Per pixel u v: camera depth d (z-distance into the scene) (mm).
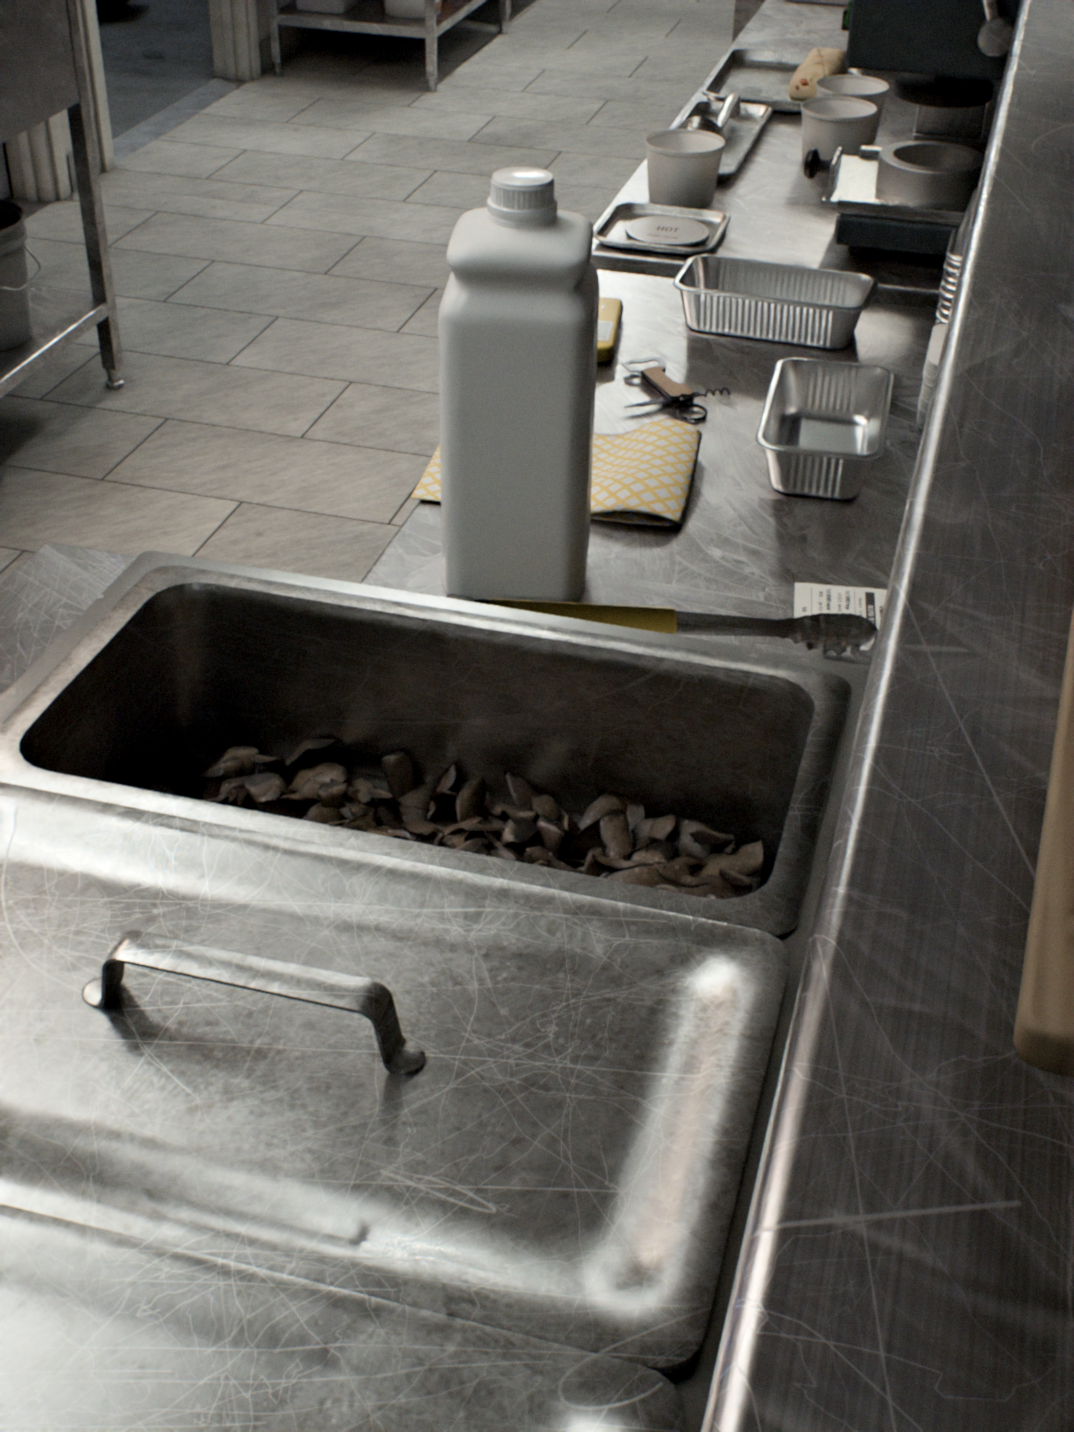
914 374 1665
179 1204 492
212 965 543
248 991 570
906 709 261
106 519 3274
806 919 607
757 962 580
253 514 3303
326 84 5819
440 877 613
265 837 630
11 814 639
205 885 613
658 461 1451
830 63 2444
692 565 1350
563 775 784
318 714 804
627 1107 531
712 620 1247
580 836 765
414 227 4665
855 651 1243
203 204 4783
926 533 307
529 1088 537
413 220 4711
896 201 1917
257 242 4543
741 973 575
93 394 3738
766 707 738
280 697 806
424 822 778
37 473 3425
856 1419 163
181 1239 482
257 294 4239
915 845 234
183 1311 465
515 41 6351
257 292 4250
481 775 796
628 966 583
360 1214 496
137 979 573
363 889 610
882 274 1887
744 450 1521
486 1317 463
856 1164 188
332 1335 458
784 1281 175
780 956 582
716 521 1411
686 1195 498
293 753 808
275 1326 460
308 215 4727
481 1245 487
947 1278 176
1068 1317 173
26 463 3460
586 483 1230
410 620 765
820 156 2176
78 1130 519
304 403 3723
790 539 1388
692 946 586
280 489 3390
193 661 803
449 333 1164
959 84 1891
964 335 384
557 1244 488
